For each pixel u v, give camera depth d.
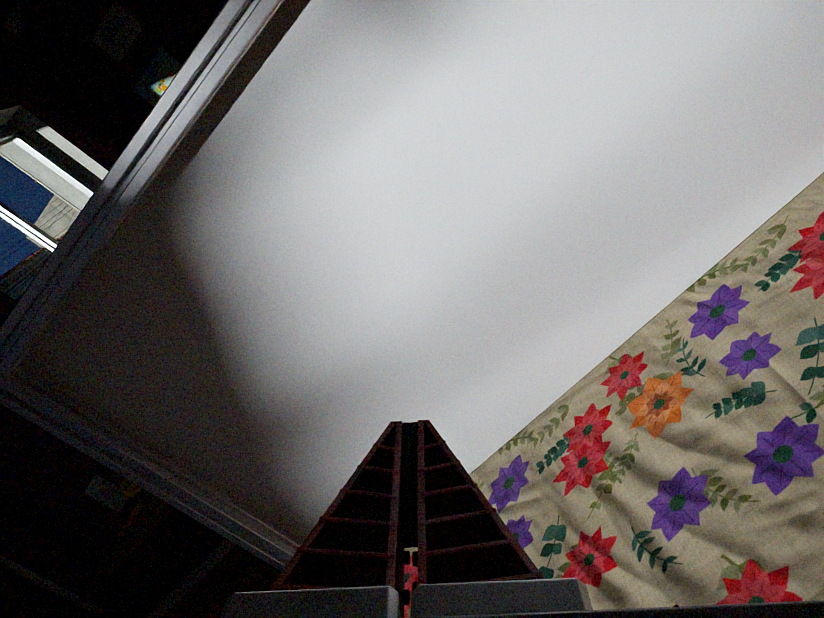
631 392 0.809
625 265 0.839
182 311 0.862
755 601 0.522
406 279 0.845
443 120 0.757
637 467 0.719
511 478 0.894
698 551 0.592
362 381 0.912
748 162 0.781
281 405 0.929
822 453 0.557
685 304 0.836
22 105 3.004
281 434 0.951
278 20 0.709
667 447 0.703
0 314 2.023
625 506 0.696
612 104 0.751
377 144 0.769
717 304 0.787
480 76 0.736
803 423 0.591
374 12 0.706
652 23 0.714
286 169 0.781
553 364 0.903
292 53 0.724
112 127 3.390
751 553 0.550
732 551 0.565
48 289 0.813
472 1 0.703
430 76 0.736
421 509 0.131
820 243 0.717
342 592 0.105
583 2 0.704
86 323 0.869
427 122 0.758
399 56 0.726
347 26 0.712
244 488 0.994
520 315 0.869
